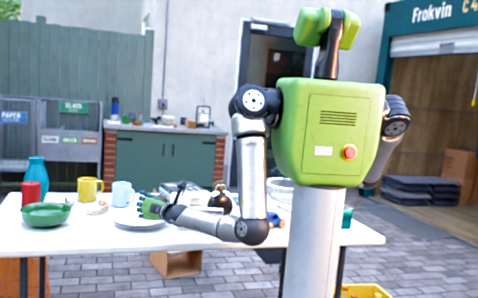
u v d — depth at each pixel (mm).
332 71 1239
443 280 3231
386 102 1292
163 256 2879
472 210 5399
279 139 1220
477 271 3459
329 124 1176
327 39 1230
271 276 3027
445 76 5804
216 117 5347
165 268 2848
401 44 5208
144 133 4568
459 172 5643
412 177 5617
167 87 5107
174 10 4989
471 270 3470
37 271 2777
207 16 5111
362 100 1185
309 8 1250
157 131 4575
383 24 5447
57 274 2793
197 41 5124
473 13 4131
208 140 4790
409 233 4314
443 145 5986
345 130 1189
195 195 1890
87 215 1706
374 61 5877
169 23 4995
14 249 1342
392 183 5482
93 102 4864
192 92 5206
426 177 5709
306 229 1225
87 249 1407
